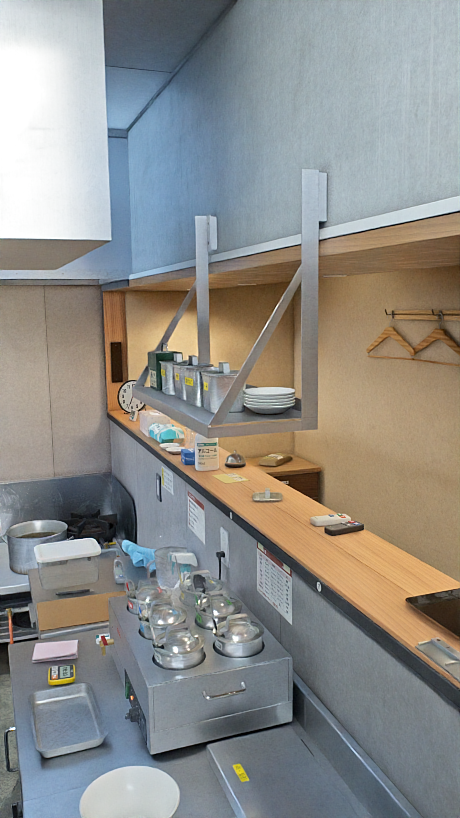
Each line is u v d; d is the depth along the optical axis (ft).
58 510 13.677
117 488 13.358
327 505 13.955
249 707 5.509
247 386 6.345
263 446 15.027
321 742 5.330
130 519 12.303
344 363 12.920
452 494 10.149
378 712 4.639
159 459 9.905
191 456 8.994
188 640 5.574
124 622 6.239
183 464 9.043
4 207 4.892
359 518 12.770
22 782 5.054
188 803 4.814
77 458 13.872
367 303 12.018
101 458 14.039
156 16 6.538
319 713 5.330
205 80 7.104
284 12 5.283
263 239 5.953
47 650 6.944
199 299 7.225
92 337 13.644
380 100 4.143
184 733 5.342
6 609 11.500
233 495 7.517
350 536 6.125
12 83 4.801
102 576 8.927
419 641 4.198
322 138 4.849
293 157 5.301
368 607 4.681
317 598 5.411
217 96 6.799
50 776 5.115
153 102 9.112
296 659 5.876
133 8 6.356
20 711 5.949
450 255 4.974
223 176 6.787
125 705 6.016
